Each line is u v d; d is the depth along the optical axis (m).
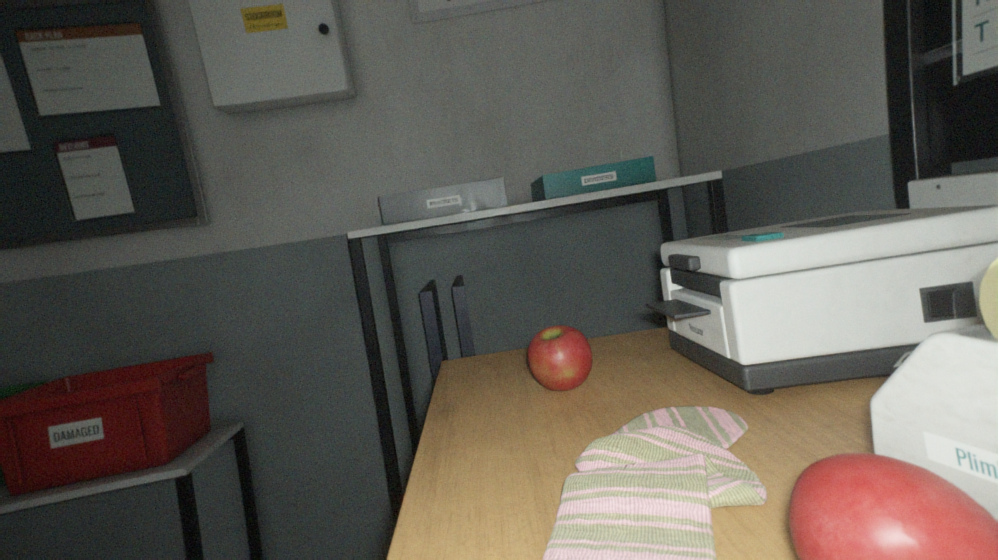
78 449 1.588
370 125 1.824
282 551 1.919
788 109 1.210
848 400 0.537
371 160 1.831
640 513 0.377
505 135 1.826
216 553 1.918
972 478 0.324
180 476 1.551
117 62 1.799
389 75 1.813
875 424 0.367
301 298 1.862
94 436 1.572
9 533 1.910
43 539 1.912
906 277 0.559
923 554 0.244
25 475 1.594
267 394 1.883
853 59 1.016
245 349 1.873
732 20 1.393
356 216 1.844
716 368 0.619
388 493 1.907
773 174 1.295
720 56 1.470
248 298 1.861
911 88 0.817
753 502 0.380
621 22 1.803
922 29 0.812
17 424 1.578
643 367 0.712
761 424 0.506
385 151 1.829
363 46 1.807
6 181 1.824
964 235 0.558
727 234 0.707
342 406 1.887
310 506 1.909
